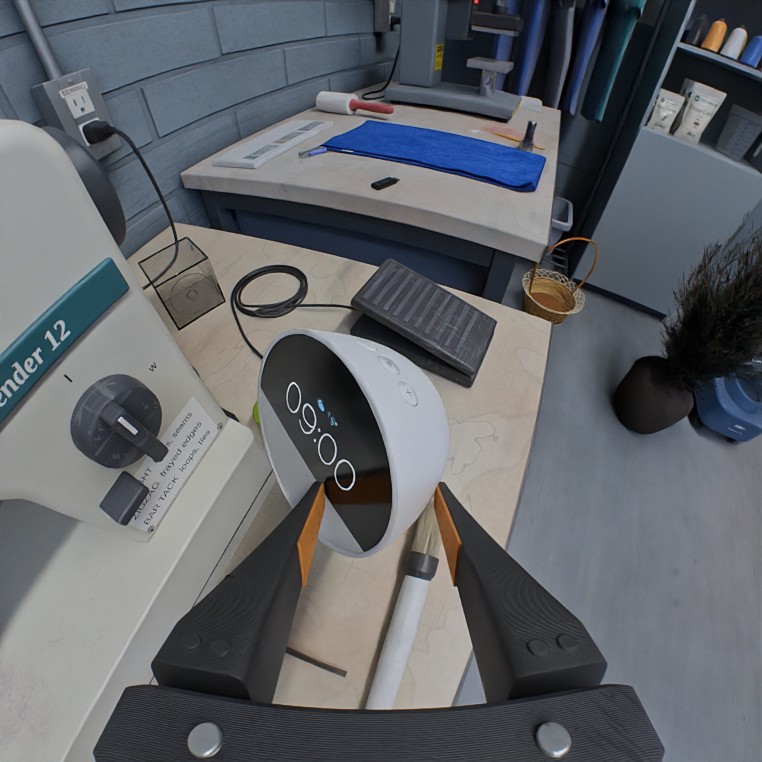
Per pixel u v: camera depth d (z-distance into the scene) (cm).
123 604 16.7
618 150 122.3
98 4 27.7
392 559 26.9
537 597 7.4
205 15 41.6
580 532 98.7
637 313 159.8
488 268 53.3
